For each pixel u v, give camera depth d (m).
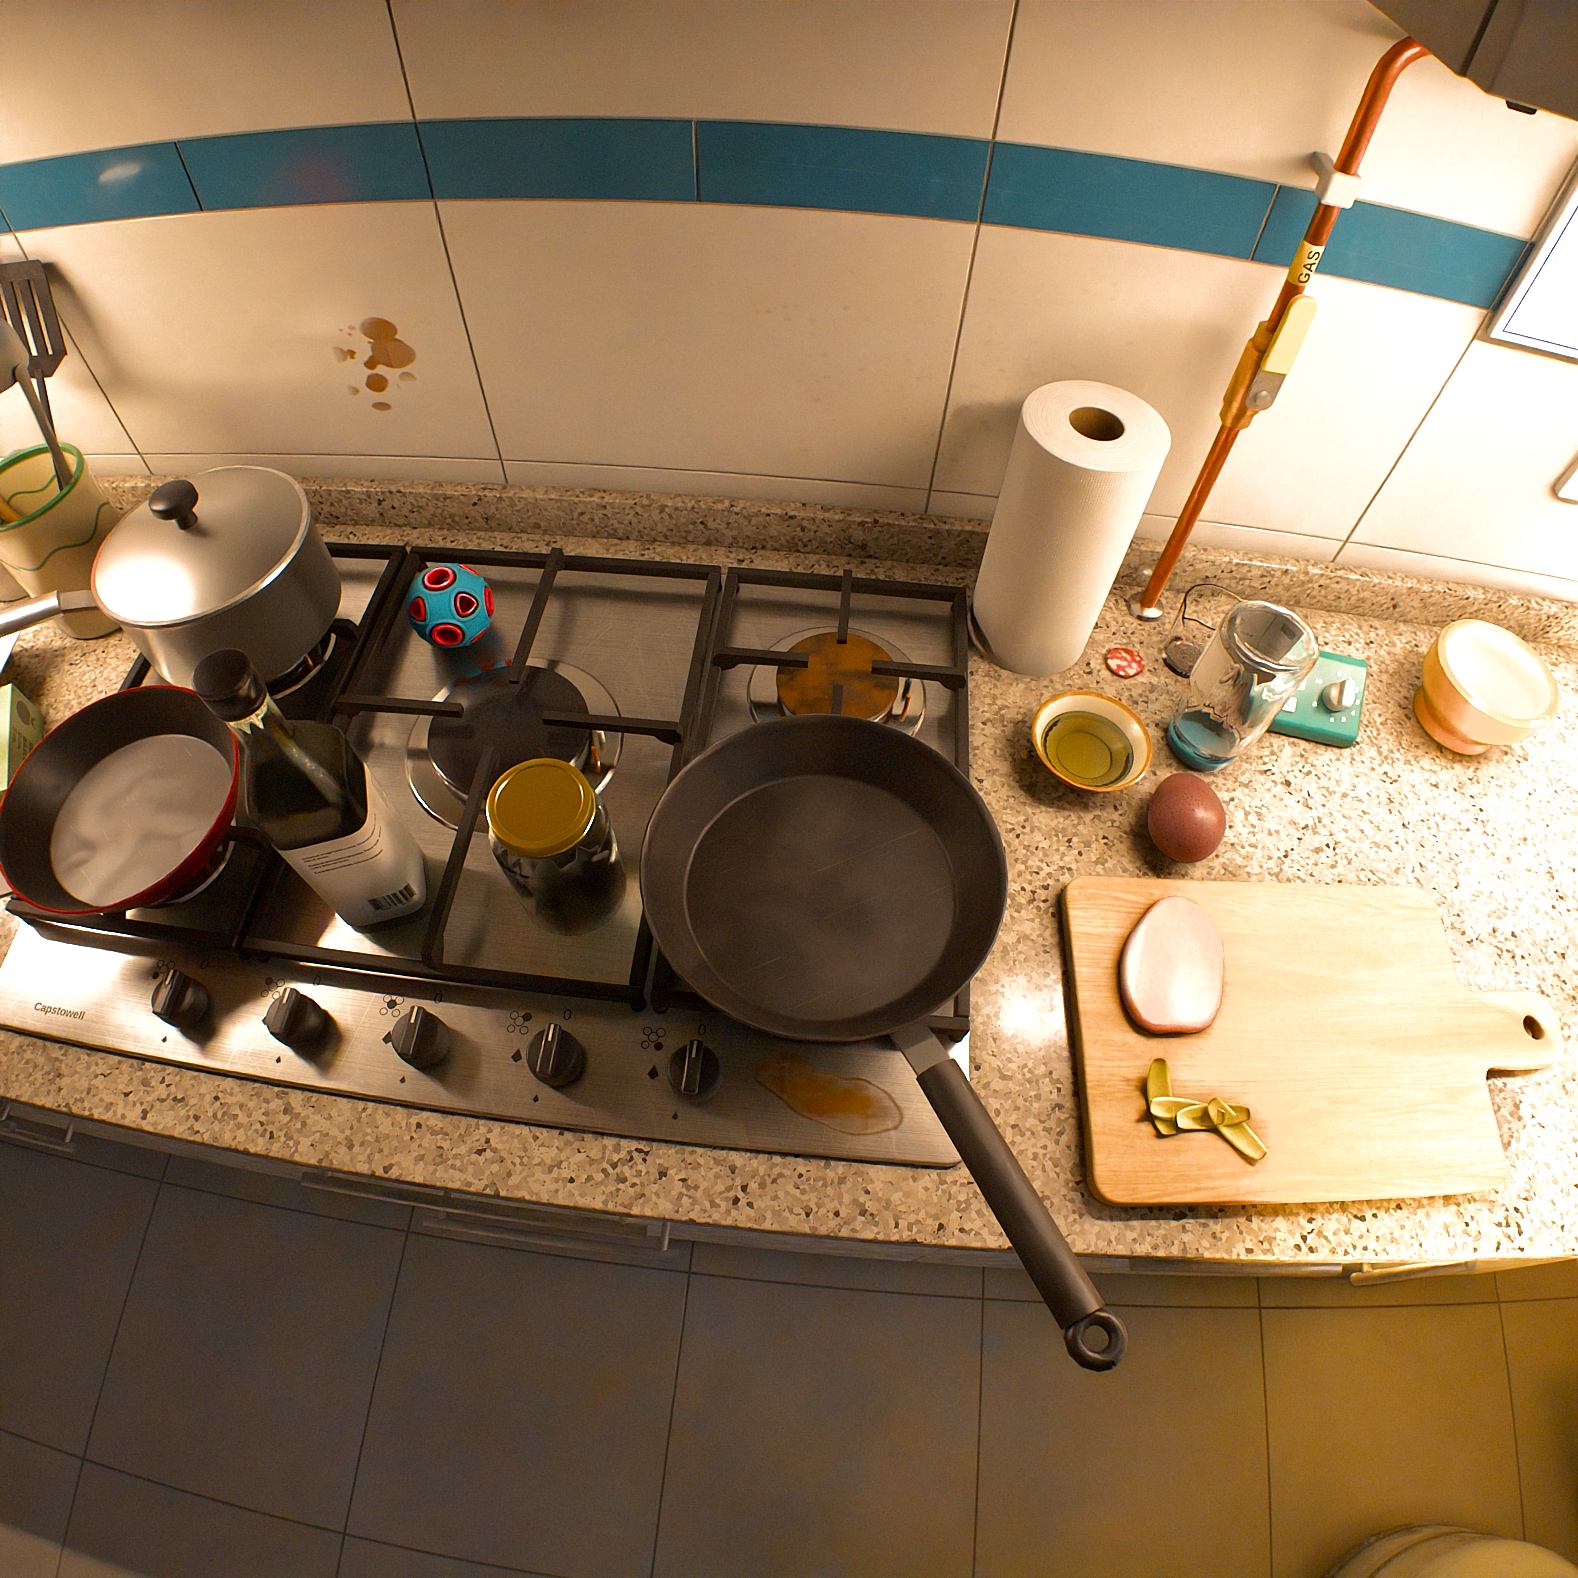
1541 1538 1.099
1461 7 0.244
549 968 0.646
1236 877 0.706
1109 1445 1.210
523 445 0.812
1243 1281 1.333
